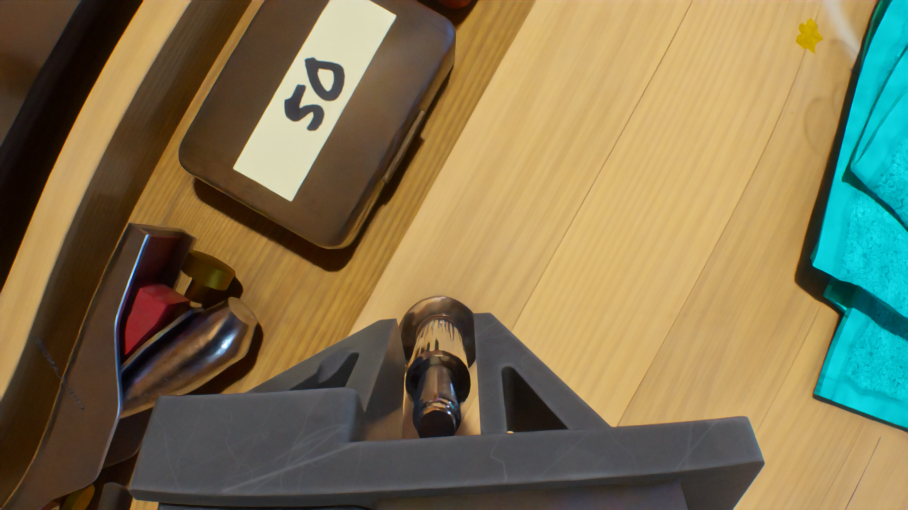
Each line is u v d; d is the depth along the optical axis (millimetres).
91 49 246
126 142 221
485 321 124
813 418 220
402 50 228
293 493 70
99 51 253
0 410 210
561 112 215
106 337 209
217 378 256
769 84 218
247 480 71
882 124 189
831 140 219
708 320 218
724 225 218
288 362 257
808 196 219
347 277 258
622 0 216
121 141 217
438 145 259
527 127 214
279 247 257
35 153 243
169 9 209
